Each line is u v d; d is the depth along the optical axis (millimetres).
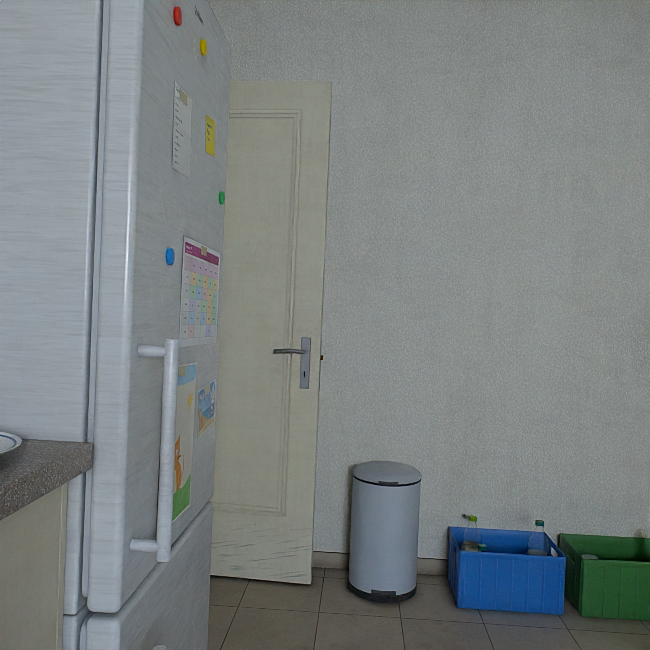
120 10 896
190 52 1145
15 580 770
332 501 2658
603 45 2577
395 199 2629
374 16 2626
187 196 1165
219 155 1403
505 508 2619
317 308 2459
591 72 2580
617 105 2576
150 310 988
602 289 2588
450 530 2568
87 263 904
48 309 907
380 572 2364
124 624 932
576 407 2599
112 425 903
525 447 2612
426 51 2616
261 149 2482
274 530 2487
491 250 2610
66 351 906
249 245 2491
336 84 2637
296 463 2474
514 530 2591
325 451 2657
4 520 740
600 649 2088
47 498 842
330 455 2656
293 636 2088
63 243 904
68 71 901
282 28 2647
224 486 2511
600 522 2598
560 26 2585
